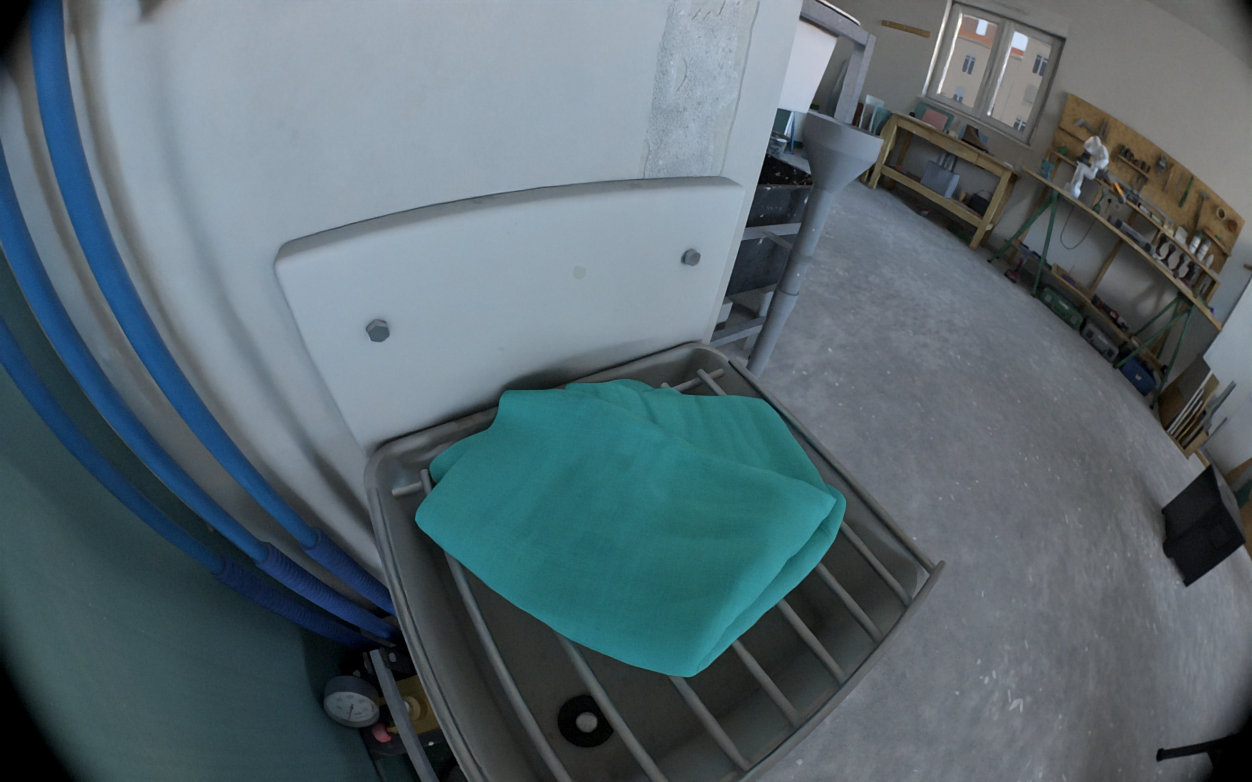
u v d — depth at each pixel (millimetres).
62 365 84
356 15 123
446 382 274
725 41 240
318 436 263
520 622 324
